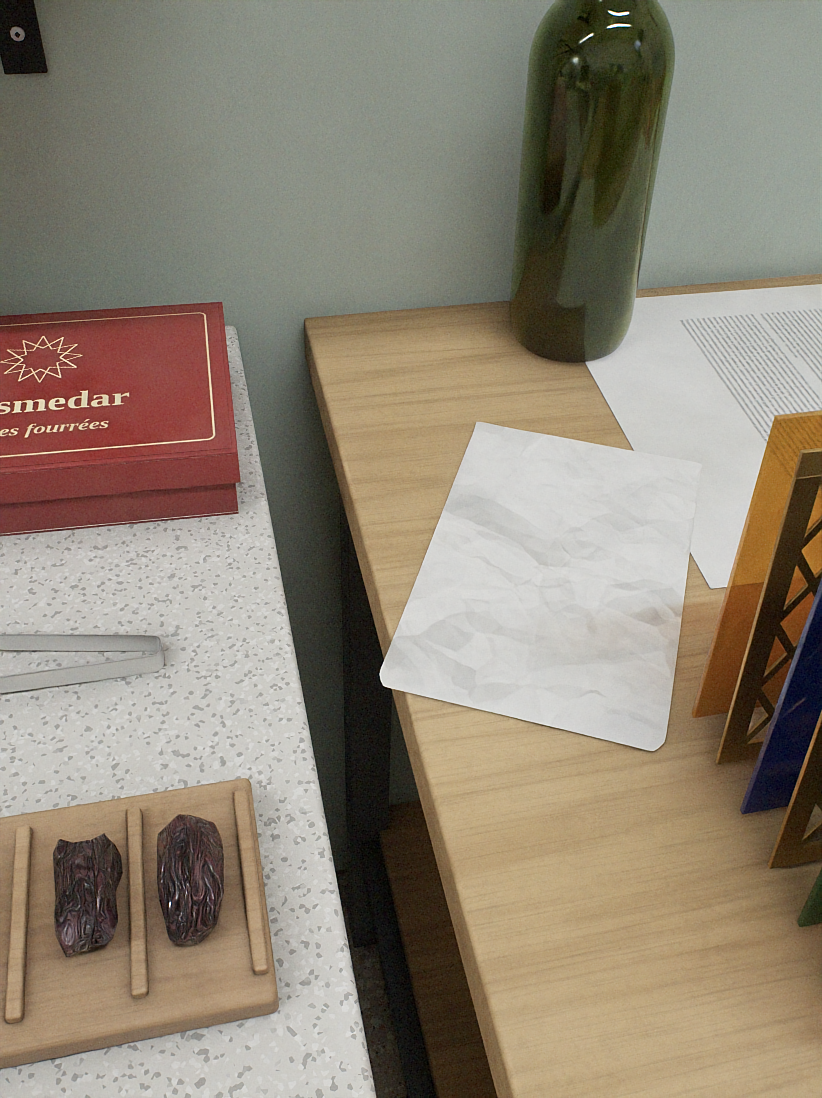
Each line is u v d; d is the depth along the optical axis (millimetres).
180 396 600
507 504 614
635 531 600
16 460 554
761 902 439
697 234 787
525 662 527
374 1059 1217
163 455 562
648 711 507
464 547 586
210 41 622
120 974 393
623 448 658
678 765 487
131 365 621
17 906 406
